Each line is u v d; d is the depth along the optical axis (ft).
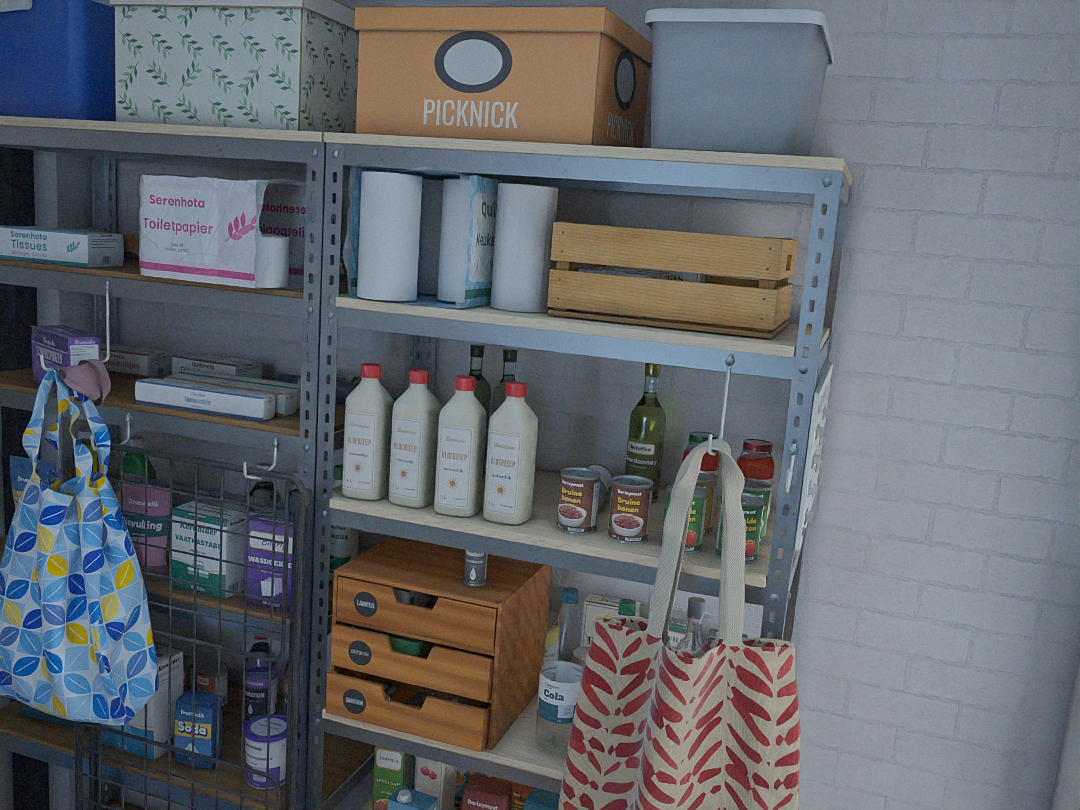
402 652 6.446
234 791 7.098
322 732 6.654
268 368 8.115
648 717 5.373
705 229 6.779
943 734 6.793
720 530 5.689
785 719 5.285
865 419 6.631
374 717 6.361
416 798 6.776
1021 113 6.044
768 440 6.866
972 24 6.055
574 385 7.269
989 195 6.173
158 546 6.562
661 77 5.304
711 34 5.171
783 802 5.325
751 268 5.374
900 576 6.719
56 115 6.689
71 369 6.382
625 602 6.045
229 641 8.697
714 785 5.429
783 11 4.997
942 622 6.677
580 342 5.630
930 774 6.866
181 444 8.527
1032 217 6.114
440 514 6.145
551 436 7.392
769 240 5.320
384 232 5.859
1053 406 6.244
